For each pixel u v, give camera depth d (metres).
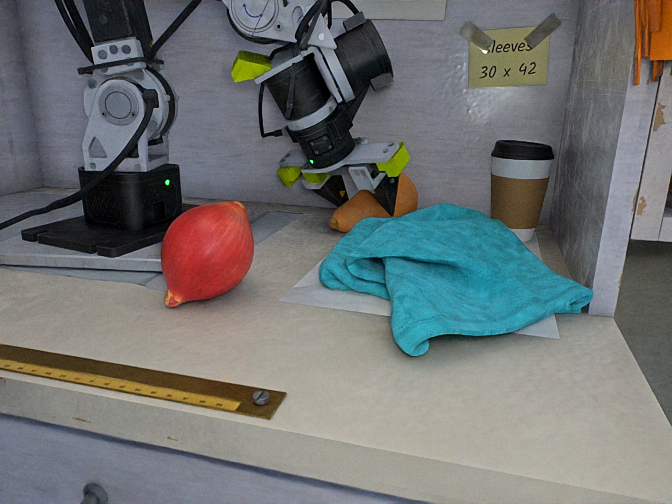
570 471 0.237
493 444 0.254
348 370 0.318
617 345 0.355
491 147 0.663
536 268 0.455
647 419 0.275
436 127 0.674
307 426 0.265
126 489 0.346
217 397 0.286
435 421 0.271
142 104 0.499
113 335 0.358
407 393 0.295
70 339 0.351
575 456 0.247
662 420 0.275
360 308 0.407
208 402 0.281
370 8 0.652
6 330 0.362
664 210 0.390
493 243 0.482
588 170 0.454
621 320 0.689
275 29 0.480
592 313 0.402
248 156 0.755
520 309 0.364
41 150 0.848
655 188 0.366
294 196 0.754
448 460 0.243
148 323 0.377
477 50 0.634
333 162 0.554
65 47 0.783
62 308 0.399
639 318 0.683
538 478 0.232
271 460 0.269
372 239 0.432
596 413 0.280
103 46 0.484
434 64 0.653
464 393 0.296
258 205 0.754
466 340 0.359
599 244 0.388
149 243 0.509
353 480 0.259
